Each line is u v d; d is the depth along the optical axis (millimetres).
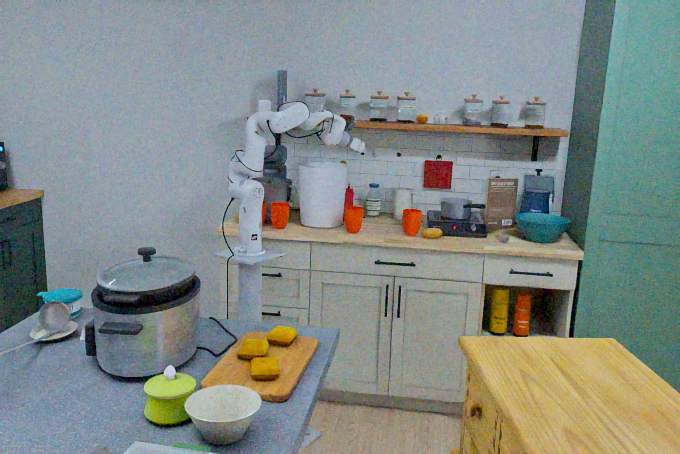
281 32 3474
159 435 1285
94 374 1534
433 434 3050
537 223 2955
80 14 3608
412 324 3105
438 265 3015
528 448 1146
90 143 3766
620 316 2975
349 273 3087
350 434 3023
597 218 2886
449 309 3063
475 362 1493
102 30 3610
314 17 3432
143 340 1476
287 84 3530
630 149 2811
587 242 2915
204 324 1863
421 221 3204
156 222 3816
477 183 3492
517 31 3306
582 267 2943
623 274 2932
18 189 3865
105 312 1467
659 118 2767
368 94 3480
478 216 3297
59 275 3984
